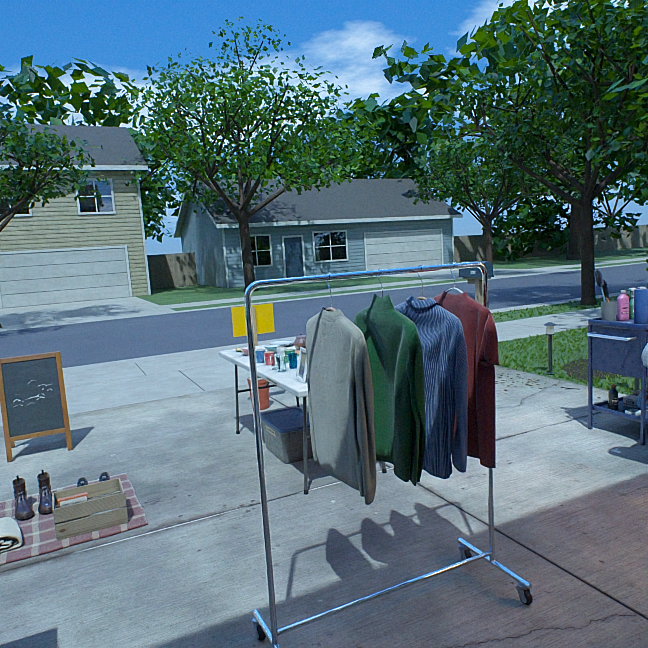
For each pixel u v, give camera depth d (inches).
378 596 92.62
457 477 150.23
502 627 91.53
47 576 115.10
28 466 179.13
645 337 159.88
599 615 92.91
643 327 159.55
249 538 125.19
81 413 238.25
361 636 91.54
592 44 403.19
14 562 121.39
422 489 144.32
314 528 127.80
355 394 79.59
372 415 77.84
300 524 130.07
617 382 232.48
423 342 91.29
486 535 120.08
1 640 96.22
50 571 116.91
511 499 135.74
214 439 193.76
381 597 101.31
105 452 187.65
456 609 96.71
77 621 100.02
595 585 100.82
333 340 83.08
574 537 117.08
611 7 402.19
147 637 94.61
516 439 175.41
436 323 88.53
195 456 178.52
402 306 95.63
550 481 144.21
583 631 89.43
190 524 133.49
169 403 245.38
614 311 171.66
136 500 147.77
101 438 202.79
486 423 89.82
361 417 77.27
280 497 145.20
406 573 108.16
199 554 119.83
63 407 192.58
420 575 107.22
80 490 140.31
